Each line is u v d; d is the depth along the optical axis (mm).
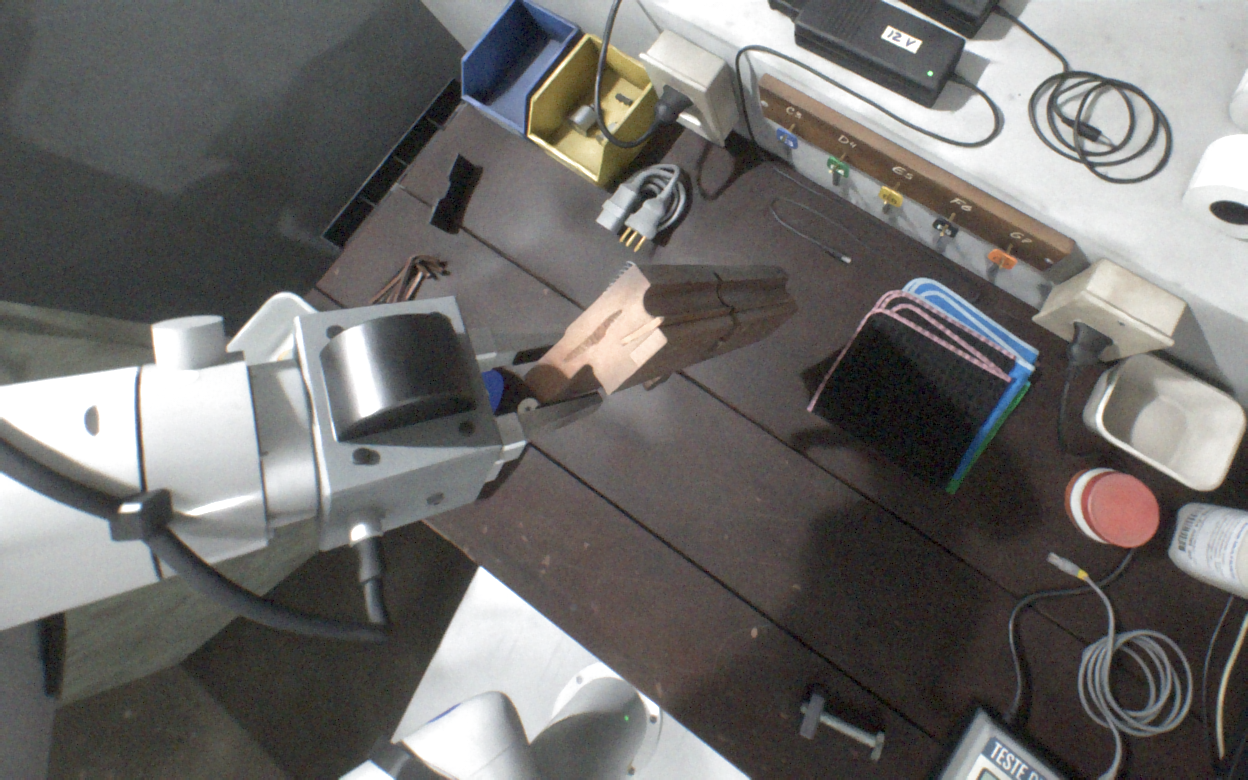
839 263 681
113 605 993
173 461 204
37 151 735
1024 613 582
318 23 937
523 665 753
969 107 522
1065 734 555
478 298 687
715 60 583
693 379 655
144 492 198
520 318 679
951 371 621
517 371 664
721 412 643
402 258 704
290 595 1374
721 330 360
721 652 584
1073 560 593
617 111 740
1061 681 566
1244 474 607
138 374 225
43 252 792
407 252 706
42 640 225
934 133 517
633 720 687
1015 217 512
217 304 1033
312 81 975
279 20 888
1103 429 562
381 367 238
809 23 512
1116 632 575
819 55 536
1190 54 526
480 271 696
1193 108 513
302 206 1074
